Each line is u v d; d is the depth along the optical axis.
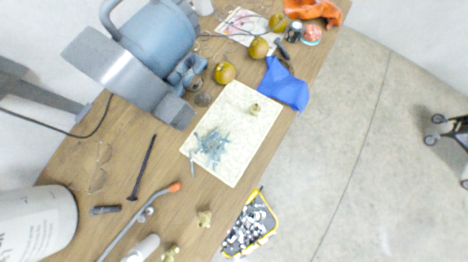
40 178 0.364
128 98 0.240
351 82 1.437
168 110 0.307
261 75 0.432
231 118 0.393
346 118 1.332
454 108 1.326
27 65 0.263
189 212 0.336
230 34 0.480
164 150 0.379
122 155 0.378
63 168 0.371
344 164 1.218
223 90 0.417
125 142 0.388
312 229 1.088
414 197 1.107
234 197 0.343
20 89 0.259
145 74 0.247
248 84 0.425
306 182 1.190
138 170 0.366
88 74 0.196
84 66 0.193
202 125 0.390
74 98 0.399
